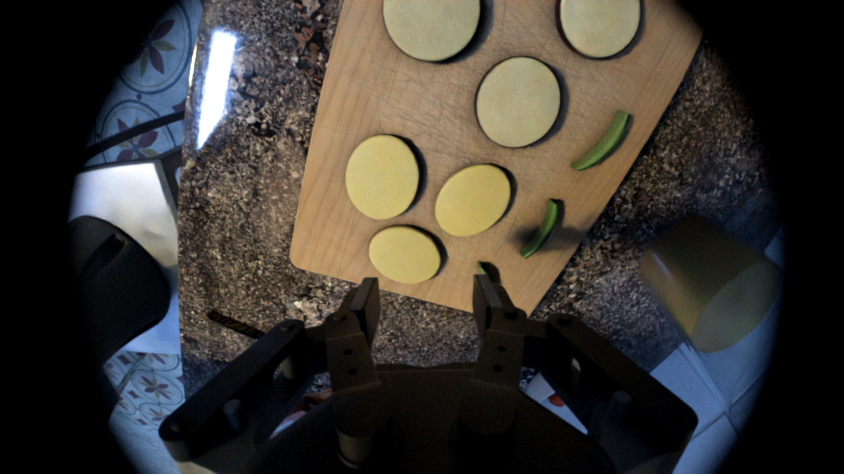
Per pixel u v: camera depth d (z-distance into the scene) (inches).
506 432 2.39
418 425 2.87
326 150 8.65
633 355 15.98
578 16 6.80
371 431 2.42
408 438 2.73
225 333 13.29
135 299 17.05
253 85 8.31
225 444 2.88
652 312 14.29
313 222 9.80
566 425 2.79
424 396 3.21
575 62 7.75
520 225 10.32
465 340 14.36
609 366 3.45
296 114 8.85
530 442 2.63
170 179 16.58
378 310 6.29
